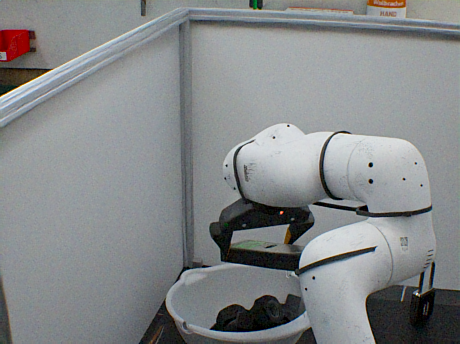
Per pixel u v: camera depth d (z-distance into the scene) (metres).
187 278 1.308
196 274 1.323
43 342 0.908
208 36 1.420
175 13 1.346
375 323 1.377
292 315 1.179
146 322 1.352
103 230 1.097
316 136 0.884
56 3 2.310
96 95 1.026
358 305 0.717
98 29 2.316
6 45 2.384
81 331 1.035
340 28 1.357
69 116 0.940
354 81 1.388
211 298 1.330
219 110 1.470
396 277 0.772
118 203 1.154
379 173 0.771
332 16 1.333
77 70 0.904
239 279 1.344
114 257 1.154
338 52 1.374
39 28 2.352
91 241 1.052
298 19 1.354
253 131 1.470
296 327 1.114
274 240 1.546
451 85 1.347
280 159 0.863
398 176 0.765
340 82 1.394
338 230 0.767
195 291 1.311
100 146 1.058
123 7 2.275
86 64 0.931
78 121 0.971
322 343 0.738
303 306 1.261
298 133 0.970
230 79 1.441
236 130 1.477
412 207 0.769
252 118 1.460
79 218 1.001
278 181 0.860
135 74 1.182
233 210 1.058
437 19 2.108
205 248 1.590
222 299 1.338
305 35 1.377
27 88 0.802
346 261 0.731
